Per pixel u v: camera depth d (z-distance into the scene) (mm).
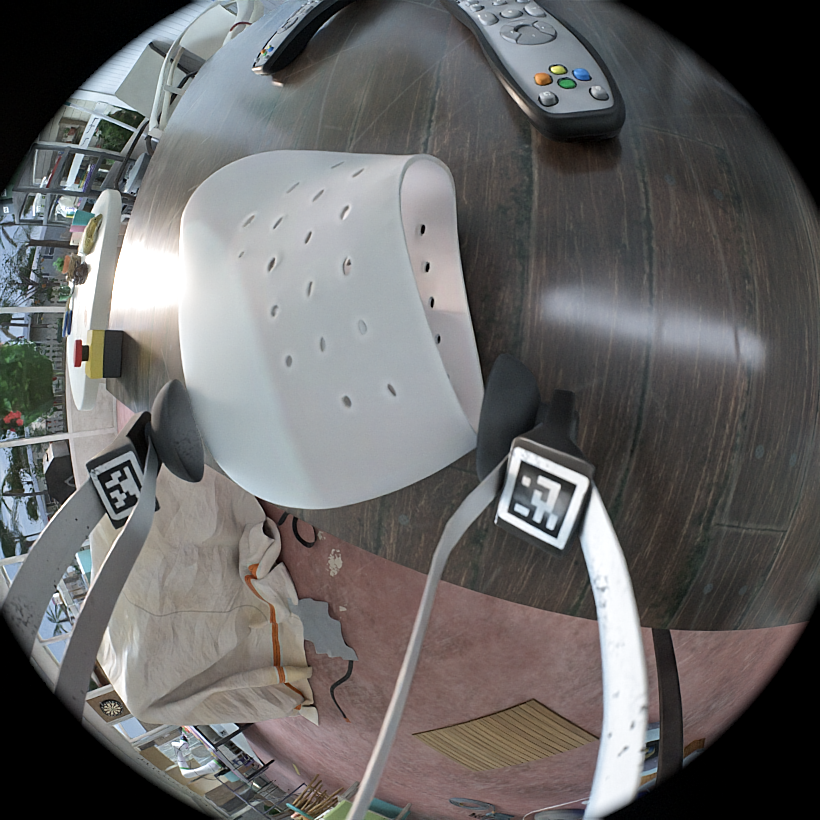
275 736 1979
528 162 112
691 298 89
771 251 63
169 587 973
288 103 177
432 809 1162
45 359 1902
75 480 2075
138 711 620
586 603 115
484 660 919
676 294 92
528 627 847
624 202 96
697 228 82
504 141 115
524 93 84
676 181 82
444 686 1001
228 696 1093
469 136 122
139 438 94
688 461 94
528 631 847
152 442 98
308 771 1933
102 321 653
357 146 150
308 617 1290
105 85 472
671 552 97
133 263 331
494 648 901
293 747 1853
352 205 76
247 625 1353
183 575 1027
